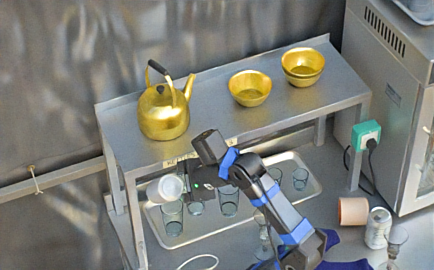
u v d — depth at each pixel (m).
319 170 2.483
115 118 2.098
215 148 1.804
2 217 2.354
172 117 1.989
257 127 2.060
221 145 1.813
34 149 2.245
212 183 1.854
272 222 1.775
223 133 2.048
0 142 2.179
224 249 2.282
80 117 2.246
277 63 2.235
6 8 1.929
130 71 2.211
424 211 2.358
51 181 2.271
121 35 2.119
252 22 2.283
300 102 2.121
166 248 2.266
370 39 2.141
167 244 2.297
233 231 2.326
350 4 2.182
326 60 2.238
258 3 2.234
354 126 2.207
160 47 2.189
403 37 1.984
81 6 2.017
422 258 2.241
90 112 2.240
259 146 2.477
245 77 2.147
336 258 2.249
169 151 2.009
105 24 2.080
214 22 2.216
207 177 1.855
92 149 2.321
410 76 2.012
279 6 2.265
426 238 2.289
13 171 2.252
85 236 2.569
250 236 2.312
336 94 2.139
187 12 2.163
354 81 2.173
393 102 2.134
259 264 2.014
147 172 1.993
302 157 2.524
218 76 2.204
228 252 2.274
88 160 2.313
